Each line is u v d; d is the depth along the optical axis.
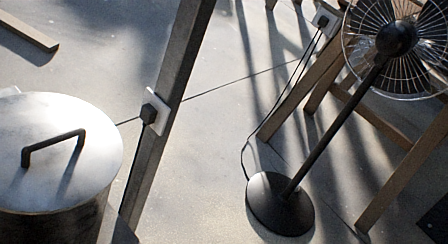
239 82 2.307
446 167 2.428
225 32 2.709
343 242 1.676
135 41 2.238
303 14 3.488
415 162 1.627
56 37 2.011
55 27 2.070
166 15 2.591
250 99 2.218
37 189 0.631
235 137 1.931
